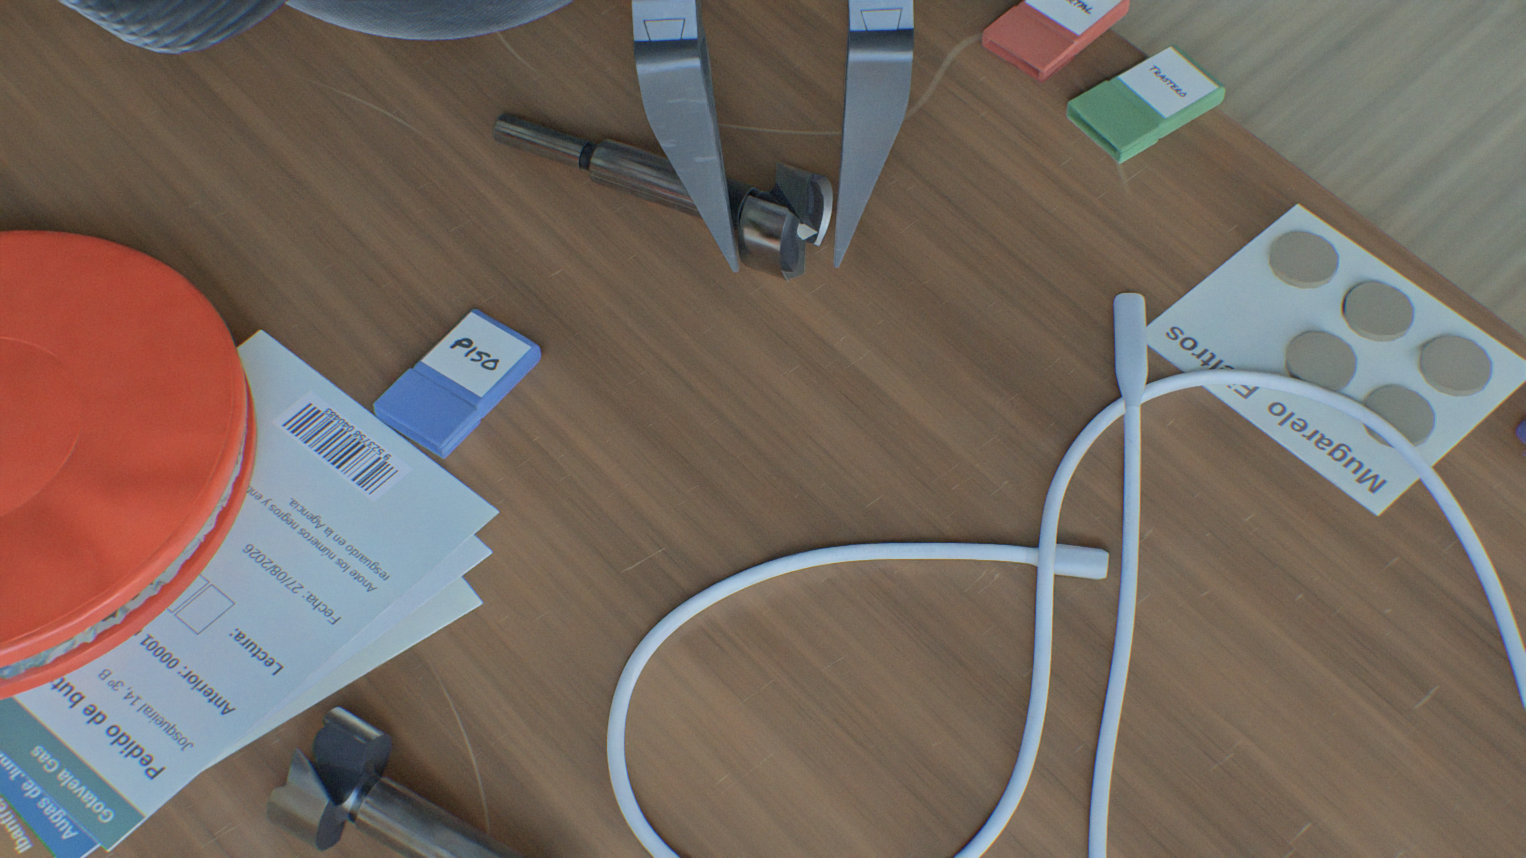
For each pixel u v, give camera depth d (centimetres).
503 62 84.8
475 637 70.7
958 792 67.8
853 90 73.9
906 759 68.4
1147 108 82.6
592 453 74.7
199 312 74.0
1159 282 78.9
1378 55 99.2
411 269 79.1
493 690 69.7
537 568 72.2
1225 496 73.9
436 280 78.8
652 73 73.5
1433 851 66.8
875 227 80.3
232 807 67.4
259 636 70.5
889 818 67.3
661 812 67.4
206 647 70.2
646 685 69.8
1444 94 97.9
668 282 78.8
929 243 79.9
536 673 70.0
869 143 74.9
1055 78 84.4
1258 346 77.3
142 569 67.8
